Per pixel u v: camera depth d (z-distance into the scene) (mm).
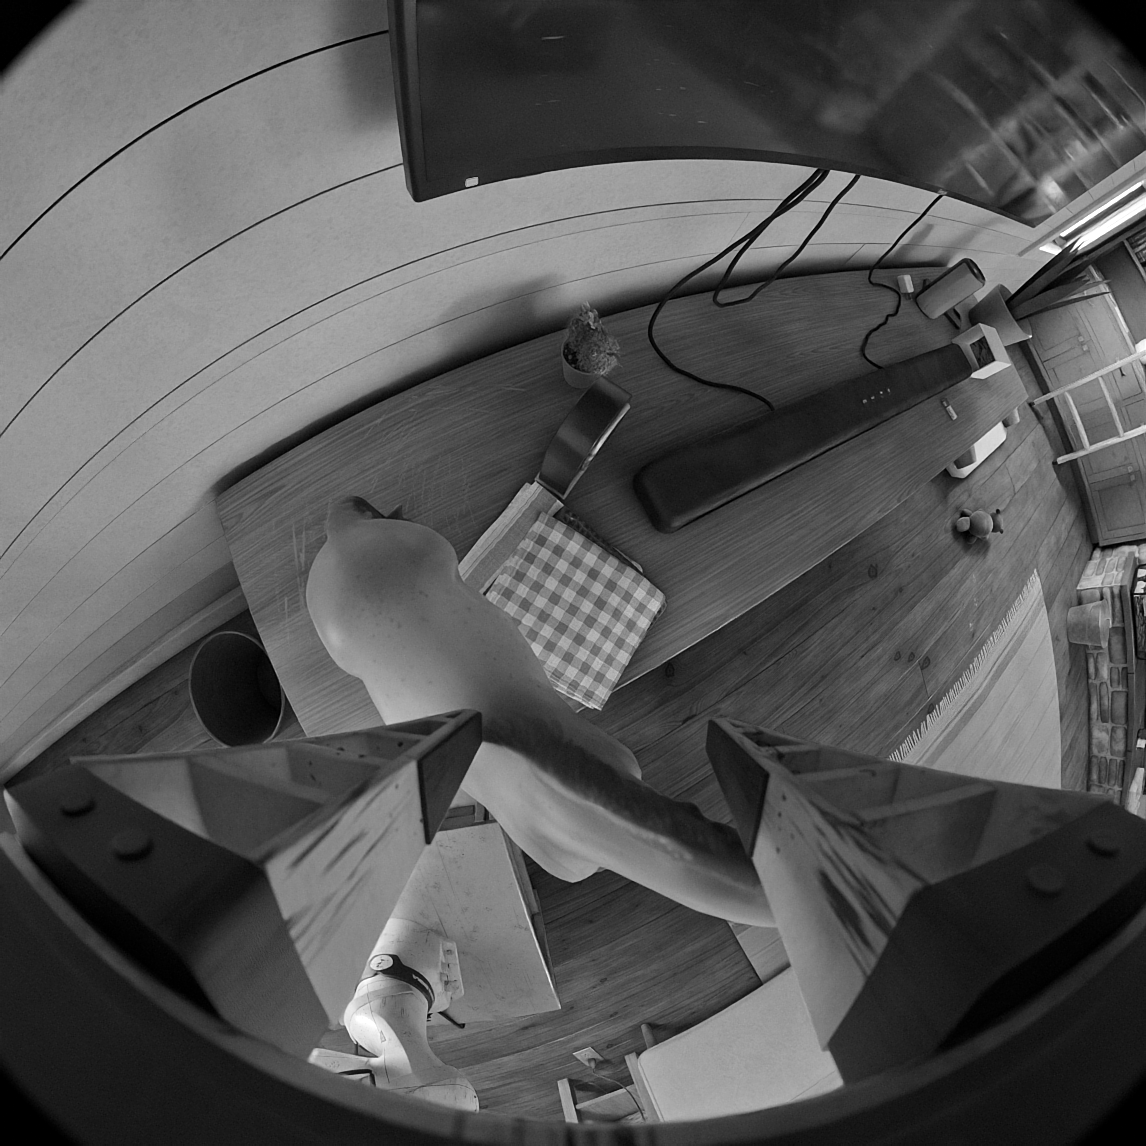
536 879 1042
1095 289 1128
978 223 602
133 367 237
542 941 788
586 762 89
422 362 530
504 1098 898
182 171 127
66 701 665
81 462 264
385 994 401
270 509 490
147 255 162
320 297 326
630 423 580
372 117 177
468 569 515
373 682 112
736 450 529
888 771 53
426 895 592
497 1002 581
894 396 600
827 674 1240
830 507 624
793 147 213
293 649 481
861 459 648
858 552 1302
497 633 125
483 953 593
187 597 729
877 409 588
